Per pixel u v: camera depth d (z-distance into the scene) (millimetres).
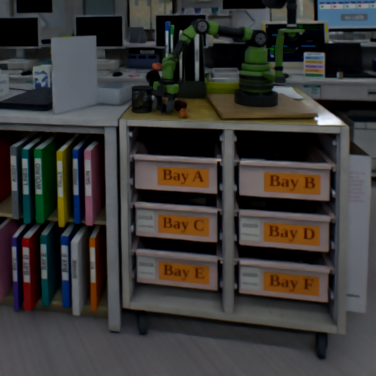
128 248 1444
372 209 2415
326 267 1336
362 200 1375
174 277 1440
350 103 3312
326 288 1346
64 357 1385
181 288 1523
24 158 1493
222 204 1399
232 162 1358
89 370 1332
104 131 1444
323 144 1453
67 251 1519
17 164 1532
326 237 1336
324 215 1331
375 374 1302
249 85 1494
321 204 1419
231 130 1349
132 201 1454
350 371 1314
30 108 1583
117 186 1449
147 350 1409
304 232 1347
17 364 1359
